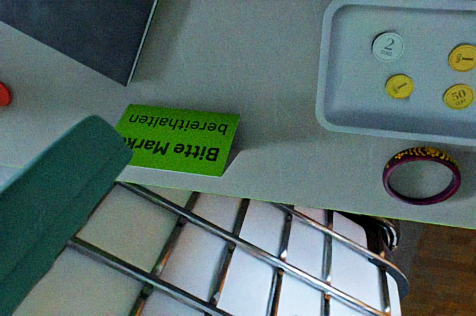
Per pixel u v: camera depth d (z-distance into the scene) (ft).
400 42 0.970
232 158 1.180
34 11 1.106
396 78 1.019
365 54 1.013
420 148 1.116
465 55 0.956
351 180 1.243
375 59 1.014
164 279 2.901
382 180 1.195
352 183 1.248
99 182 0.194
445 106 1.044
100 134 0.211
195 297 2.799
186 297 2.766
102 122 0.220
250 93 1.149
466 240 5.158
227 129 1.153
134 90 1.222
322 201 1.311
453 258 5.364
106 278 2.701
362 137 1.154
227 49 1.090
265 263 3.476
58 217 0.165
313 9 0.988
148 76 1.186
